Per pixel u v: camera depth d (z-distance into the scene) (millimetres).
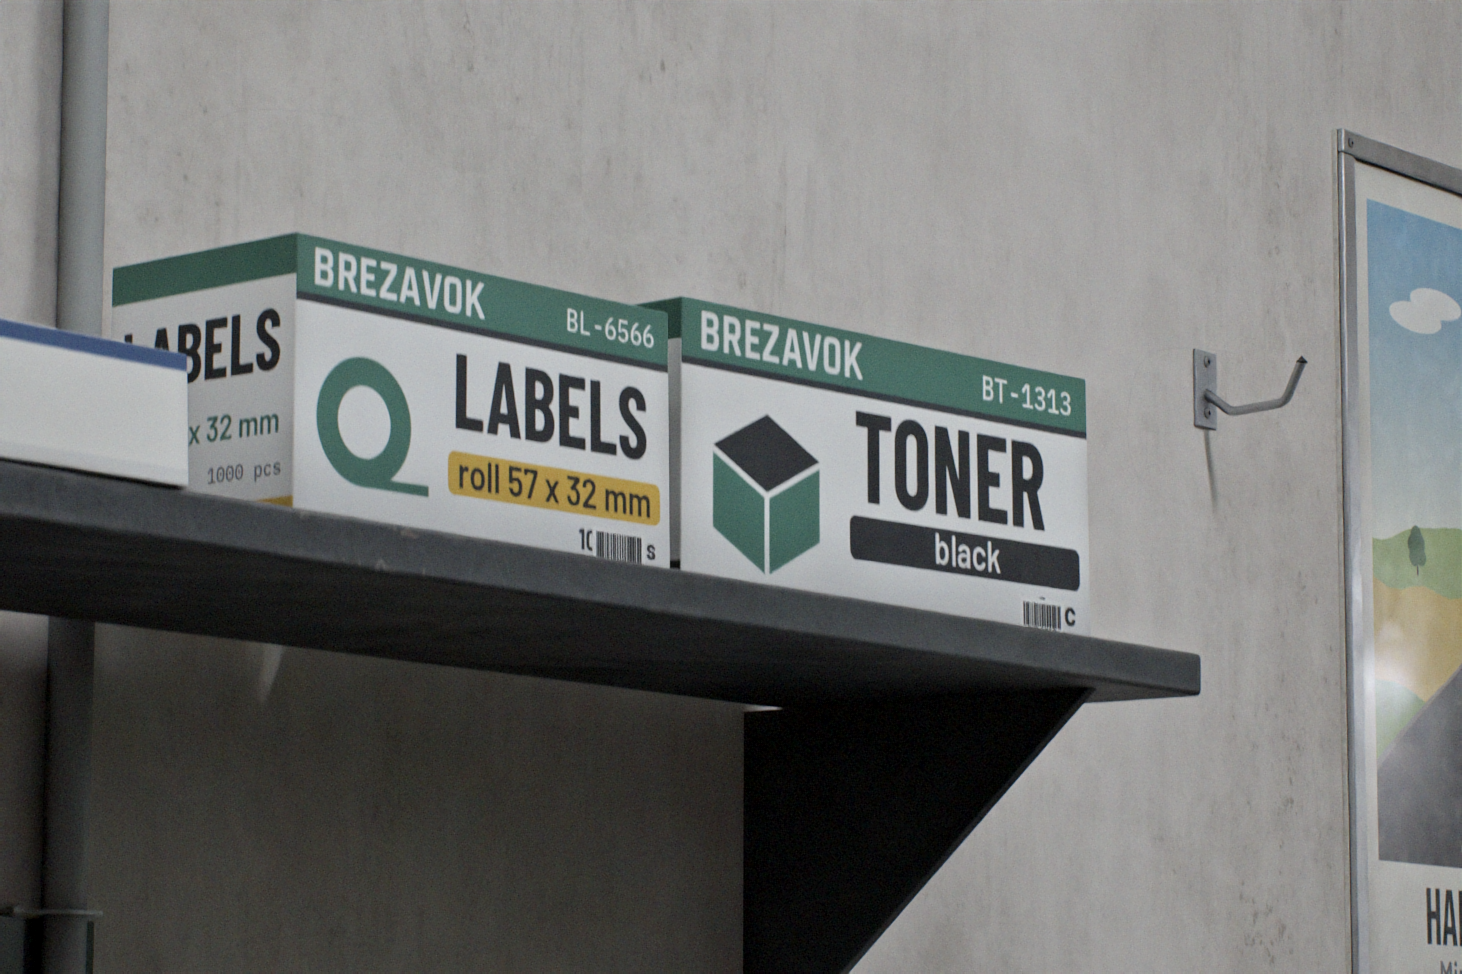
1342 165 2832
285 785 2017
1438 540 2897
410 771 2085
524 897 2143
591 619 1878
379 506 1804
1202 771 2648
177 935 1954
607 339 1922
